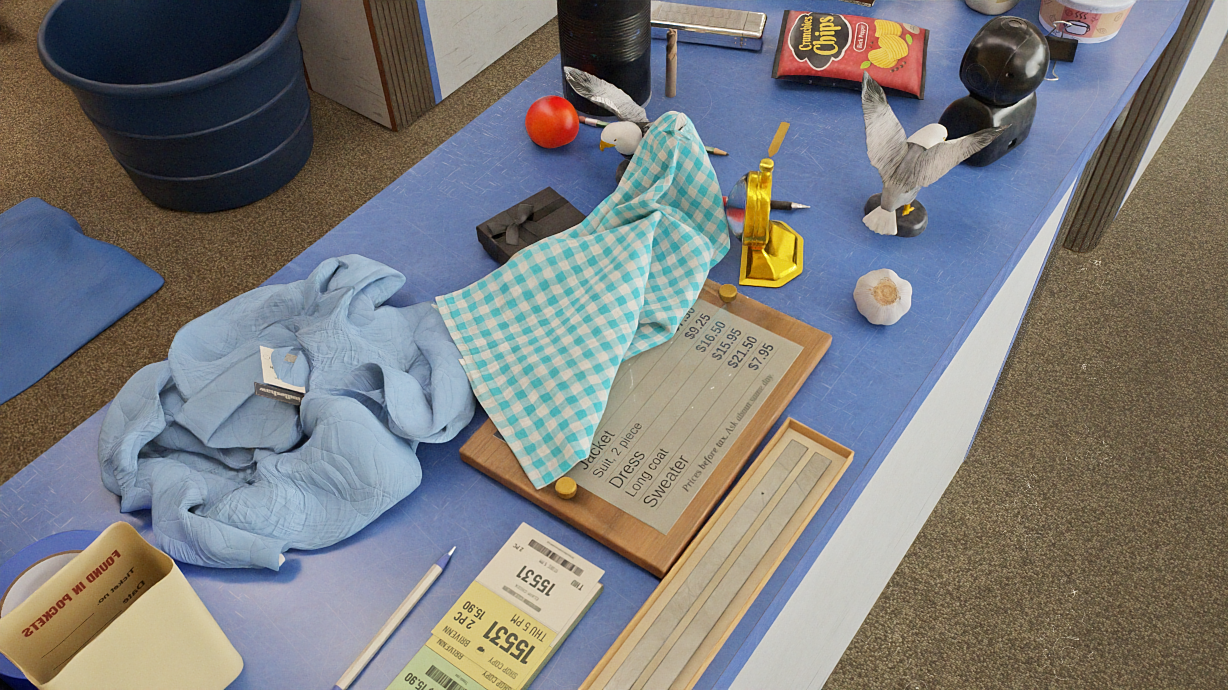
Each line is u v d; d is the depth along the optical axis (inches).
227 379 34.39
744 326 37.19
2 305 86.11
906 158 39.37
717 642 29.80
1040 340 84.59
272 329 37.13
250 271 91.53
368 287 37.89
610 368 34.93
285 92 92.00
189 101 85.64
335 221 95.44
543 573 31.45
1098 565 71.58
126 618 25.00
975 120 42.08
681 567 31.82
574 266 37.96
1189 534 72.97
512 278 37.81
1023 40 39.89
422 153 101.41
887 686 66.44
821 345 36.60
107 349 86.06
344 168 100.21
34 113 106.81
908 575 71.40
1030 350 83.94
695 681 29.37
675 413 34.79
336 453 32.59
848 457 33.76
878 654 67.82
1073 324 85.62
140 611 25.31
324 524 32.72
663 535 31.87
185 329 37.19
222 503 31.96
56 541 30.65
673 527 32.04
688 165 38.62
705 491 32.85
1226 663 66.95
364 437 32.74
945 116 43.07
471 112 105.40
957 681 66.56
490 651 29.89
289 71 92.09
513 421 34.43
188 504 32.19
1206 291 87.66
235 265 92.05
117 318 87.69
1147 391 81.06
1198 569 71.23
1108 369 82.53
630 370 36.01
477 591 31.10
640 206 38.07
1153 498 74.89
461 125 104.09
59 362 84.98
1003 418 79.69
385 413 34.85
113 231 95.20
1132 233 92.29
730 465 33.45
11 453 79.52
